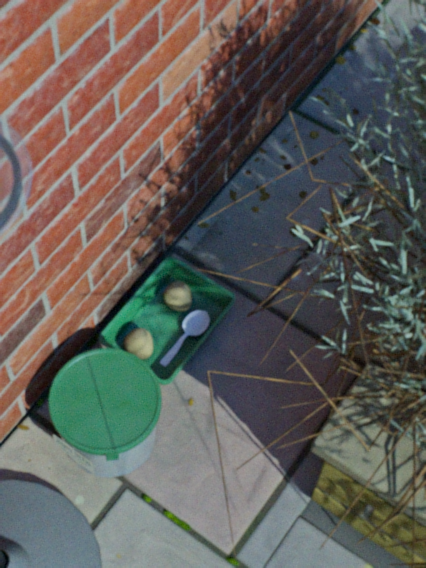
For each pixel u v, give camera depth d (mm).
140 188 1753
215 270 2013
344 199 2089
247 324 1946
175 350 1911
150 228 1890
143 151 1671
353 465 1475
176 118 1713
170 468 1801
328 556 1707
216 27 1652
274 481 1780
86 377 1732
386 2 2378
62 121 1385
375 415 1514
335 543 1718
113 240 1769
